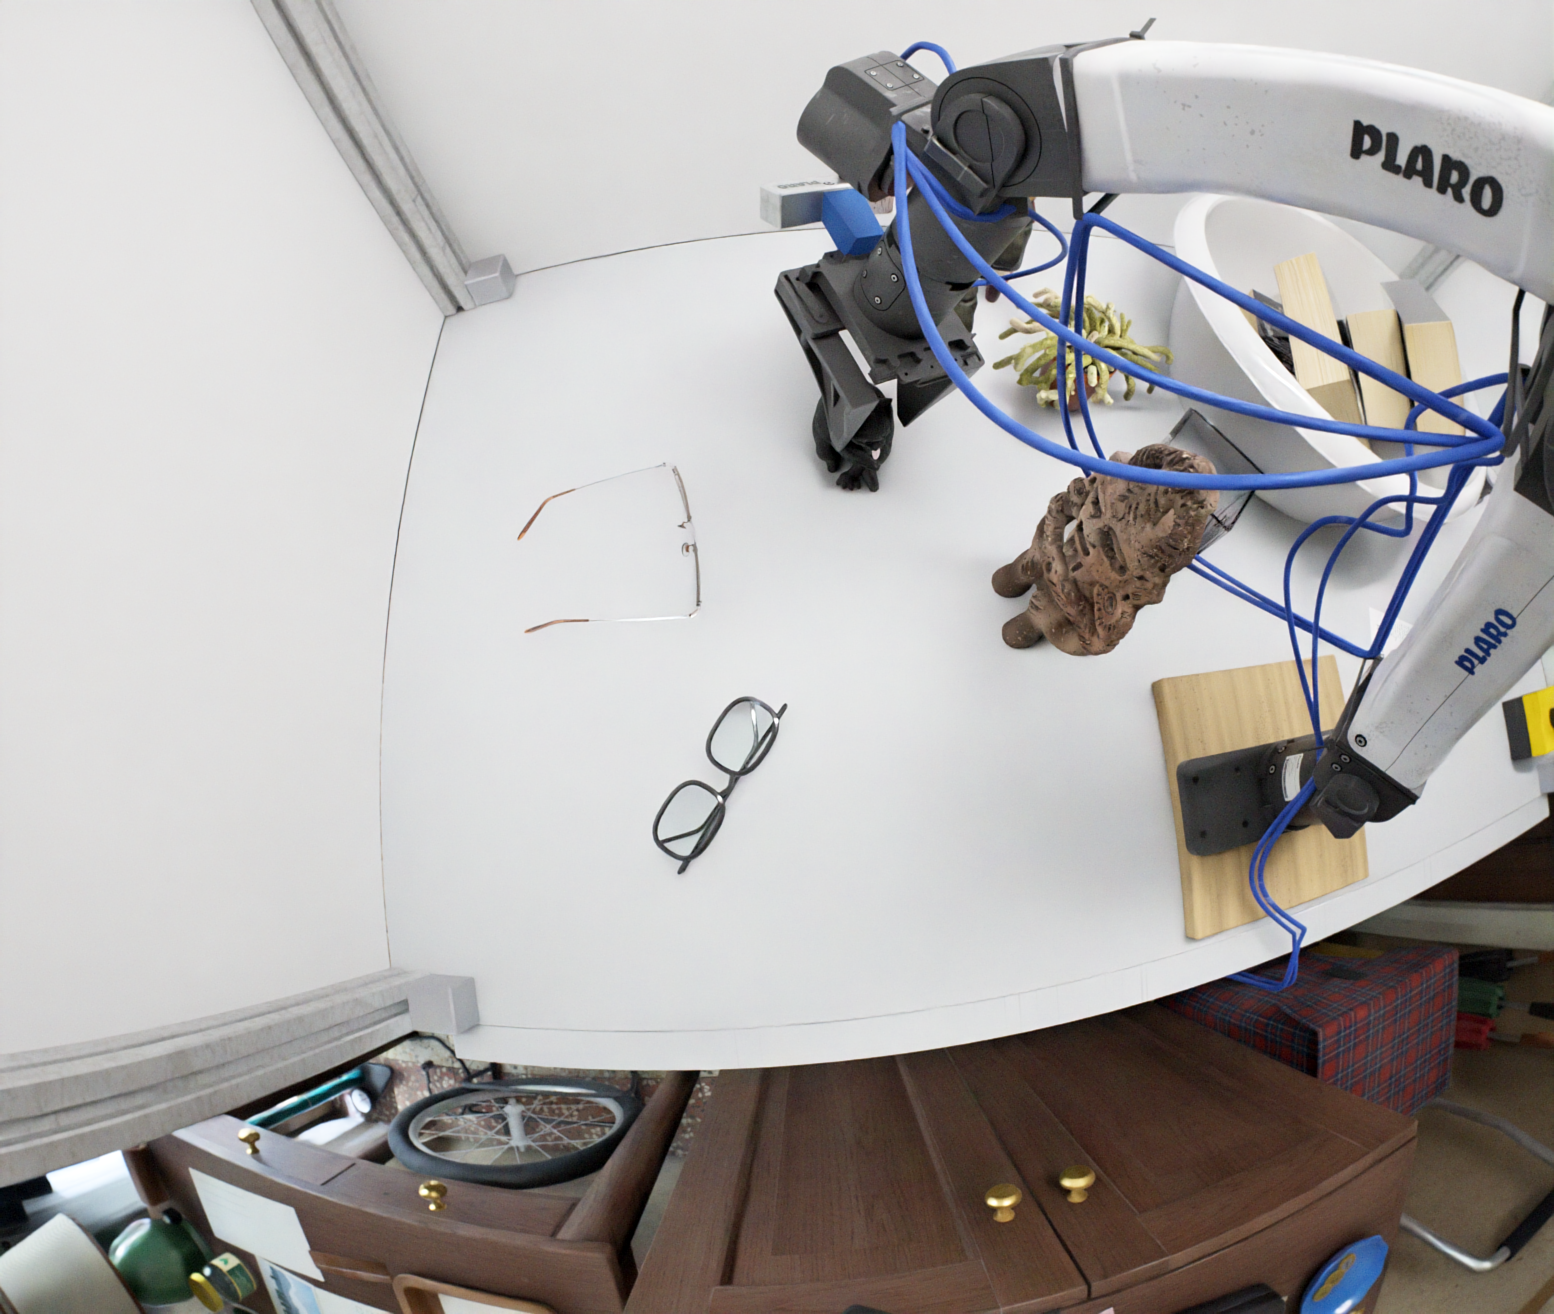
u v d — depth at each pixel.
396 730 0.429
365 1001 0.303
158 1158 0.364
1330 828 0.303
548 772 0.420
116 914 0.166
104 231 0.134
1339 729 0.271
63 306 0.125
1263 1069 0.523
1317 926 0.376
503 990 0.381
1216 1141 0.426
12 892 0.108
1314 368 0.361
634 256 0.543
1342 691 0.402
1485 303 0.390
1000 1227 0.397
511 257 0.521
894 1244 0.401
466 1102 0.969
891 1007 0.377
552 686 0.435
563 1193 0.899
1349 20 0.206
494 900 0.398
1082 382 0.275
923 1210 0.452
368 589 0.427
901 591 0.447
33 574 0.137
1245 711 0.401
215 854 0.243
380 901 0.392
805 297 0.336
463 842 0.408
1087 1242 0.343
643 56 0.338
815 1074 0.838
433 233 0.431
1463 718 0.187
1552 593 0.117
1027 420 0.483
